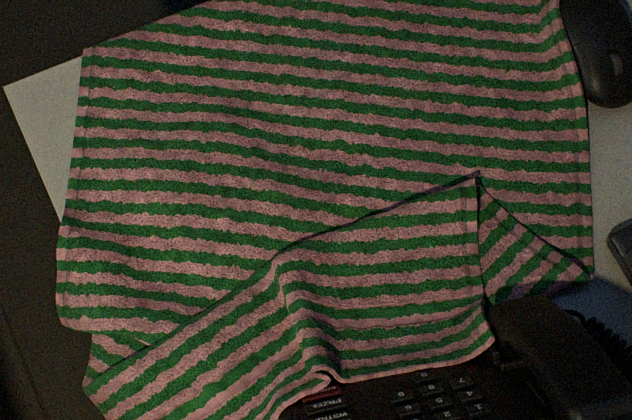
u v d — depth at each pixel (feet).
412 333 2.691
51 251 5.343
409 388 2.523
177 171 2.827
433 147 2.912
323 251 2.758
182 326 2.669
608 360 2.269
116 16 5.786
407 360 2.617
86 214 2.820
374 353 2.652
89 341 5.200
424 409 2.432
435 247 2.790
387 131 2.922
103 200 2.833
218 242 2.775
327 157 2.893
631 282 2.776
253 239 2.792
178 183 2.815
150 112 2.921
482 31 3.033
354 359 2.635
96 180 2.850
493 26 3.039
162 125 2.900
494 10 3.056
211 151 2.850
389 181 2.876
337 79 2.967
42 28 5.749
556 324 2.416
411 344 2.667
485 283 2.770
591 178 2.909
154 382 2.626
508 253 2.802
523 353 2.379
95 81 2.946
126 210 2.824
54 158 2.883
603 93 2.910
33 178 5.467
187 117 2.899
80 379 5.139
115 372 2.638
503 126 2.938
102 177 2.850
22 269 5.309
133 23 5.775
